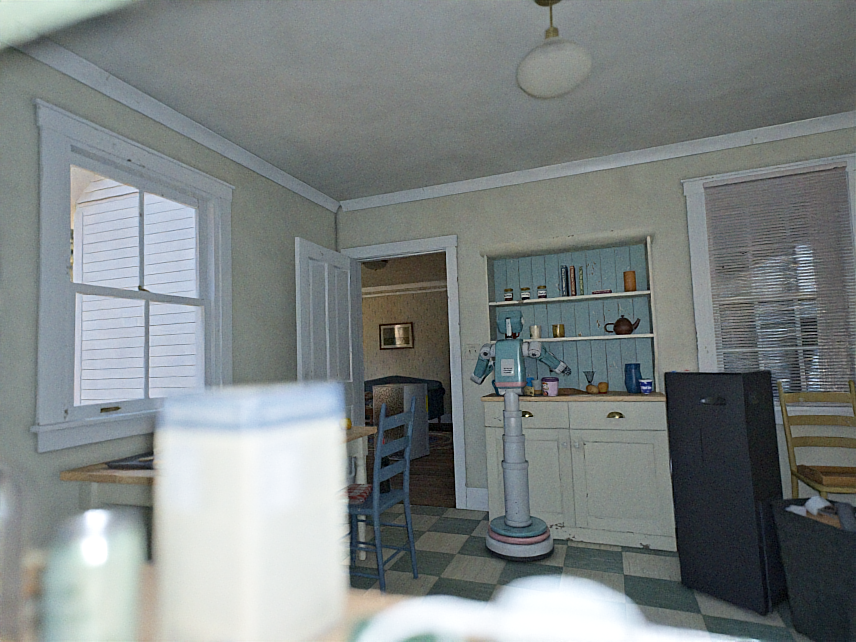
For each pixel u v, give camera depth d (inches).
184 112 104.62
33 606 20.01
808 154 120.95
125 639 16.14
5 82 77.19
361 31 80.79
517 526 111.93
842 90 106.98
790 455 111.75
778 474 91.23
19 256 77.13
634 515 114.18
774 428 91.96
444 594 94.23
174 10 75.17
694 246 127.77
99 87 90.74
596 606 12.87
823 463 116.67
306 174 140.45
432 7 75.95
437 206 154.67
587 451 118.50
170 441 17.45
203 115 106.03
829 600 73.12
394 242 158.63
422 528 130.50
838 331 115.68
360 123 111.49
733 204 124.90
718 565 89.19
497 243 147.10
